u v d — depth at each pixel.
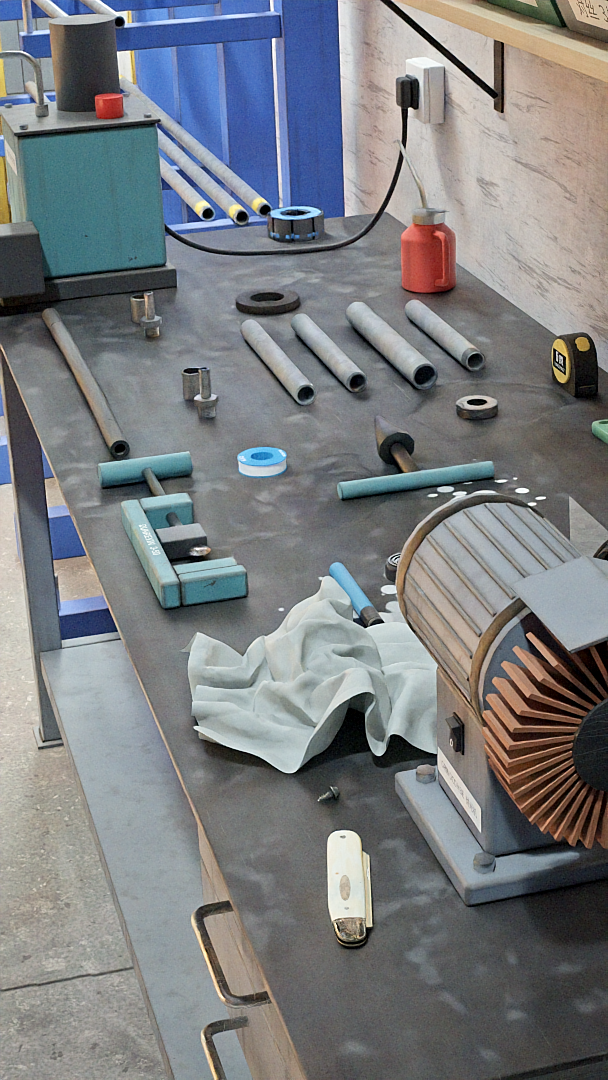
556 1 1.712
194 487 1.967
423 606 1.274
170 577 1.694
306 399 2.199
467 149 2.682
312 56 3.125
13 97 4.437
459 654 1.209
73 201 2.597
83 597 3.704
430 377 2.234
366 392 2.223
